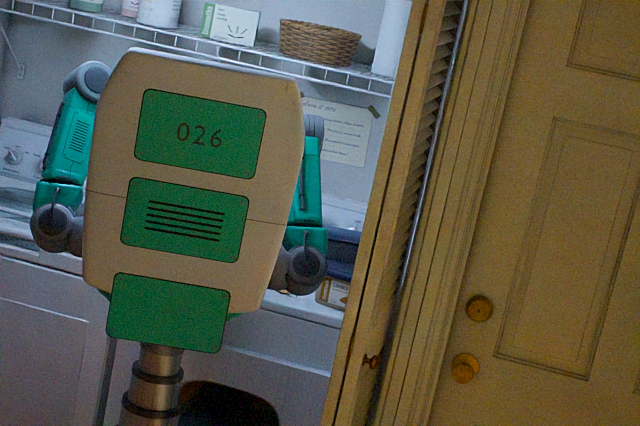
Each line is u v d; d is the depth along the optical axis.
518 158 2.701
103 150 2.495
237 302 2.627
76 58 3.912
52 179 2.691
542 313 2.758
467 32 2.628
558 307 2.747
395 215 2.466
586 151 2.665
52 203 2.652
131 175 2.514
